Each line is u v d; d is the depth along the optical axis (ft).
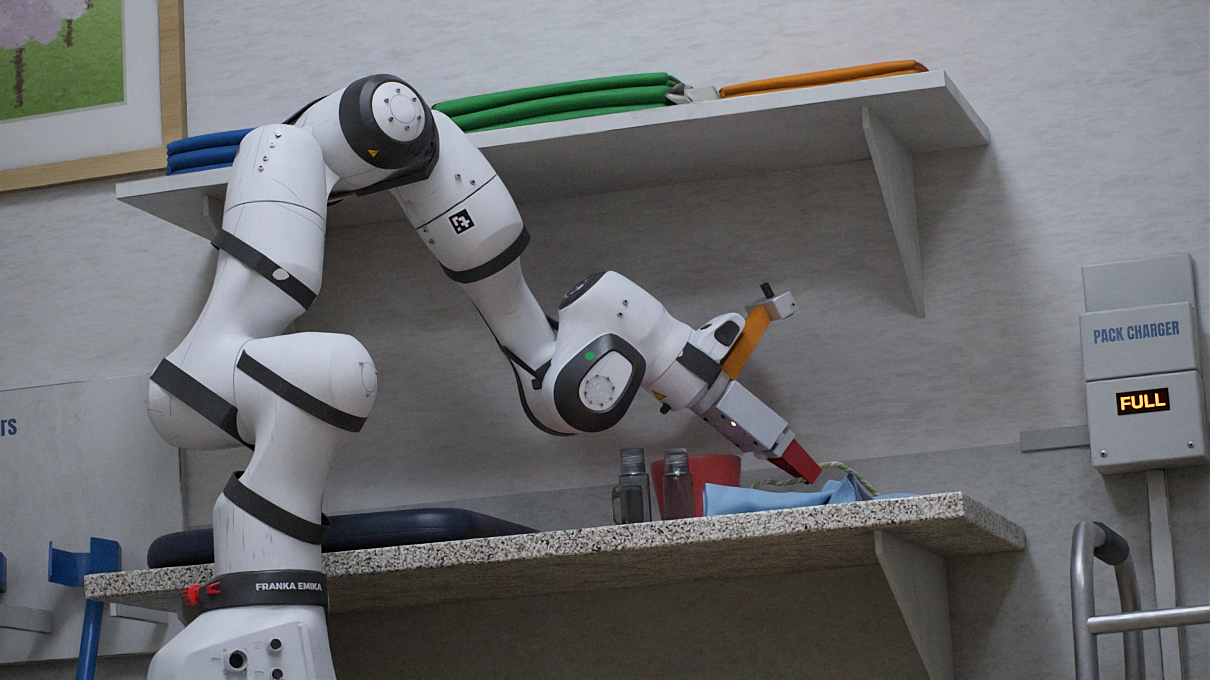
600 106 11.170
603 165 11.478
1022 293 11.402
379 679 11.924
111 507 12.317
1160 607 10.990
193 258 12.455
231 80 12.532
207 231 12.174
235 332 10.045
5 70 12.835
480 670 11.806
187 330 12.411
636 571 11.032
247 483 9.825
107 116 12.650
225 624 9.682
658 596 11.640
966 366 11.423
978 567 11.288
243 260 10.061
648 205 11.901
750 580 11.542
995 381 11.380
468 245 10.706
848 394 11.542
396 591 11.228
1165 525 11.032
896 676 11.315
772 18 11.870
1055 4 11.538
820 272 11.651
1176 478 11.118
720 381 11.025
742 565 11.065
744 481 11.610
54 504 12.397
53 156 12.698
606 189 11.887
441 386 12.040
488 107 11.271
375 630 11.961
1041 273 11.392
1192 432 10.844
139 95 12.620
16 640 12.354
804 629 11.449
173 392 9.981
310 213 10.194
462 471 11.957
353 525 10.657
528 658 11.755
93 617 12.091
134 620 12.208
